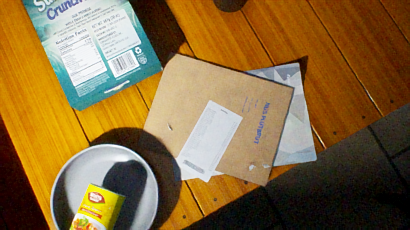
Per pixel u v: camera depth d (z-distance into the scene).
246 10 0.835
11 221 1.010
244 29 0.826
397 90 0.795
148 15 0.835
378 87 0.796
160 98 0.792
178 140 0.774
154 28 0.829
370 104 0.789
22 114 0.793
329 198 1.449
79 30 0.771
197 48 0.818
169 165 0.768
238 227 1.431
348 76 0.802
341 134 0.777
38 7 0.782
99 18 0.776
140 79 0.793
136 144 0.778
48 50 0.763
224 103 0.788
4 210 1.016
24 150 0.778
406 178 1.461
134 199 0.745
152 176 0.721
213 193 0.756
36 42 0.825
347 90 0.796
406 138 1.492
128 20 0.774
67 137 0.782
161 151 0.770
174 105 0.789
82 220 0.664
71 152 0.776
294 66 0.794
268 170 0.759
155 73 0.805
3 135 1.058
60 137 0.782
